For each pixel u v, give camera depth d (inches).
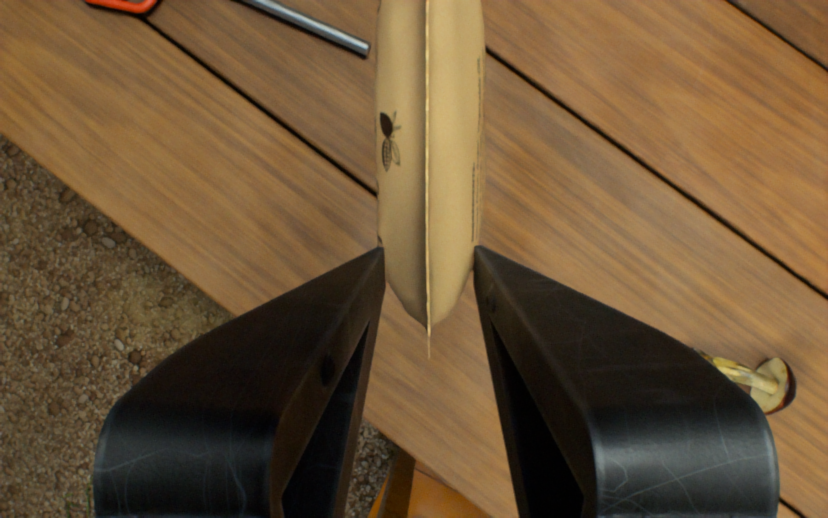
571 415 3.08
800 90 17.78
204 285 18.02
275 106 18.28
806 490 17.13
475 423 17.52
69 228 52.09
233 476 2.81
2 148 52.70
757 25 17.94
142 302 51.51
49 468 50.93
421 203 4.89
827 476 17.13
